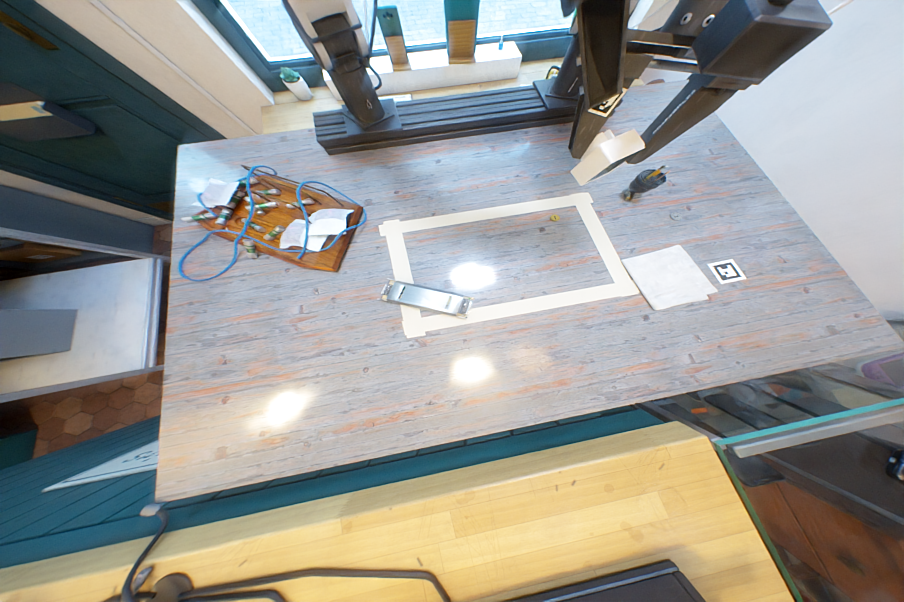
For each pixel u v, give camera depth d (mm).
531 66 869
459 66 773
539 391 329
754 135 687
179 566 229
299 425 315
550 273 380
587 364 339
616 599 208
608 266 384
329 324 355
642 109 486
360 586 226
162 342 1185
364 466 345
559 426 349
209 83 710
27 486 485
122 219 1242
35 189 980
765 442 272
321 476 341
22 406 1098
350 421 317
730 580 228
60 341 939
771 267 385
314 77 802
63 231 1036
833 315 362
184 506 330
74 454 637
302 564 230
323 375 334
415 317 358
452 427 315
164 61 634
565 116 458
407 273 379
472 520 241
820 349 347
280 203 395
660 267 379
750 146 702
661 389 330
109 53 603
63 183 966
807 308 365
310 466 302
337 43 290
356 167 440
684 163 446
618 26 118
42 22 526
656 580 216
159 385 1128
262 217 395
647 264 381
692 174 438
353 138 417
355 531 238
